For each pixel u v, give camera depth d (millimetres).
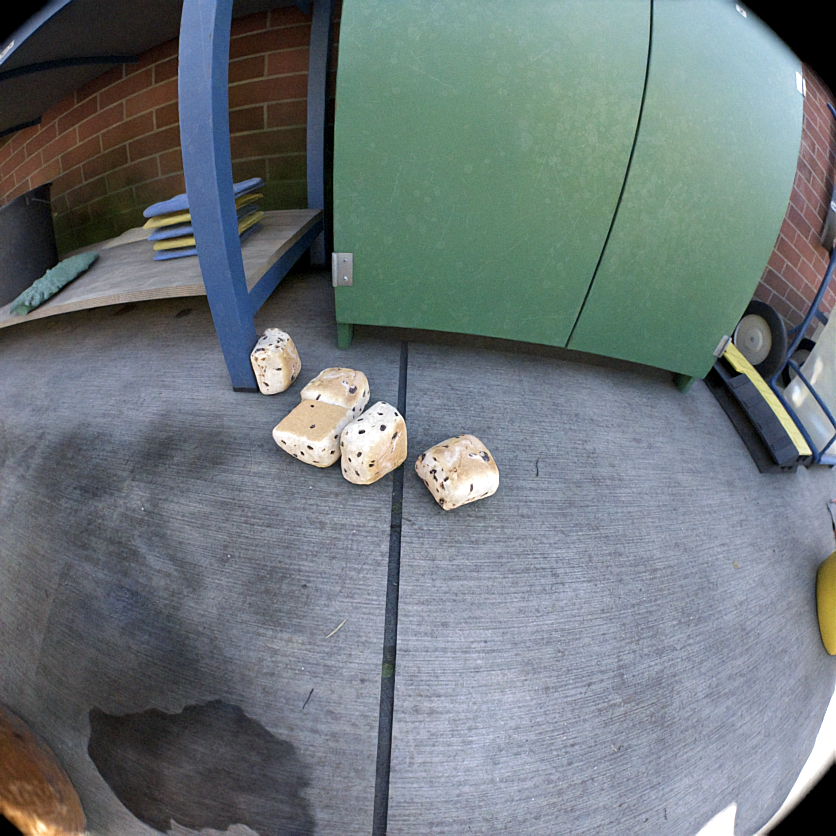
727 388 563
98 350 538
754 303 578
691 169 242
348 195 350
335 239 395
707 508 375
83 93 304
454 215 365
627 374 587
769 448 412
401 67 223
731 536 338
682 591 291
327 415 379
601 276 401
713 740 141
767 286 659
